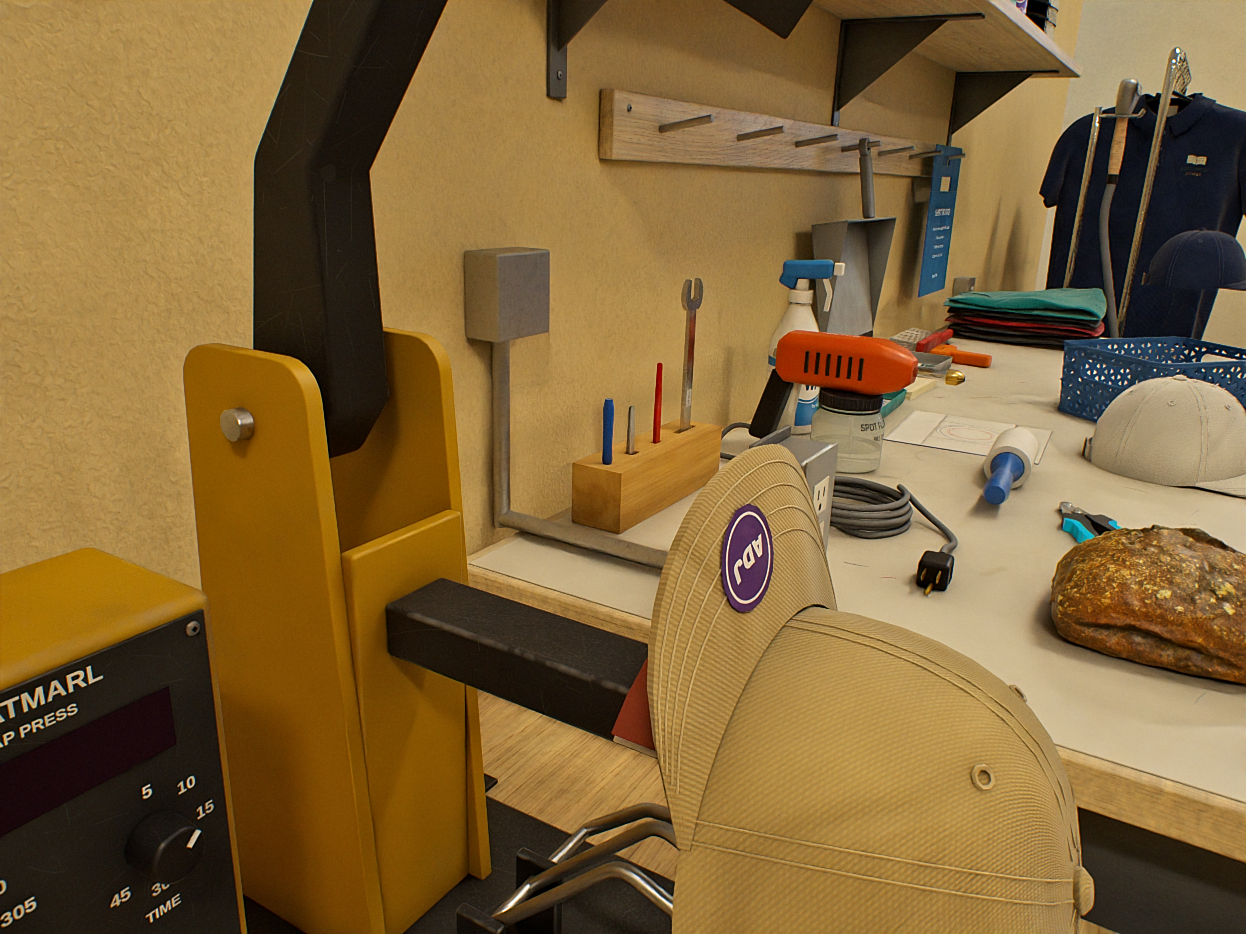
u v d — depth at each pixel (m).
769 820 0.320
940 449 1.296
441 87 0.784
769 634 0.365
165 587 0.370
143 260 0.592
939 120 2.120
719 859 0.323
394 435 0.532
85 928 0.349
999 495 1.027
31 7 0.511
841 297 1.599
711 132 1.163
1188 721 0.654
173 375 0.625
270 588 0.478
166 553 0.646
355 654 0.471
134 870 0.362
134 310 0.593
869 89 1.683
